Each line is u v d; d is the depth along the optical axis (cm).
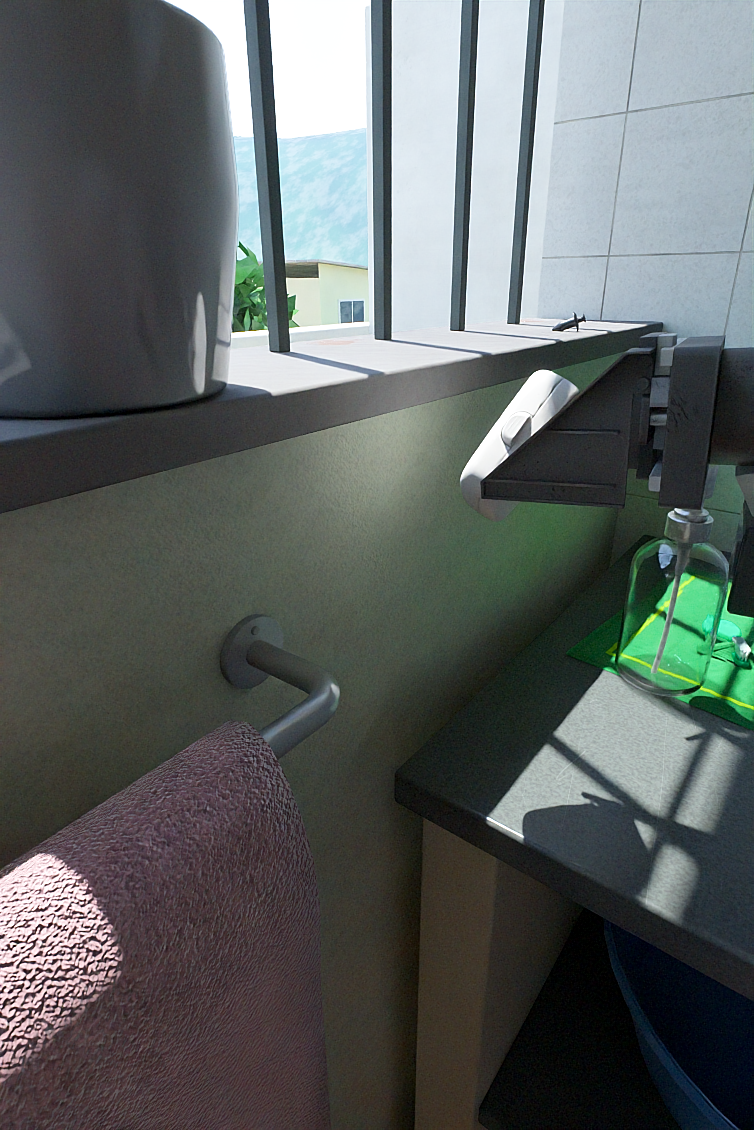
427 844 52.7
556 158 79.9
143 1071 22.0
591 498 31.6
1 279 21.8
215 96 24.3
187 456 27.7
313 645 41.4
